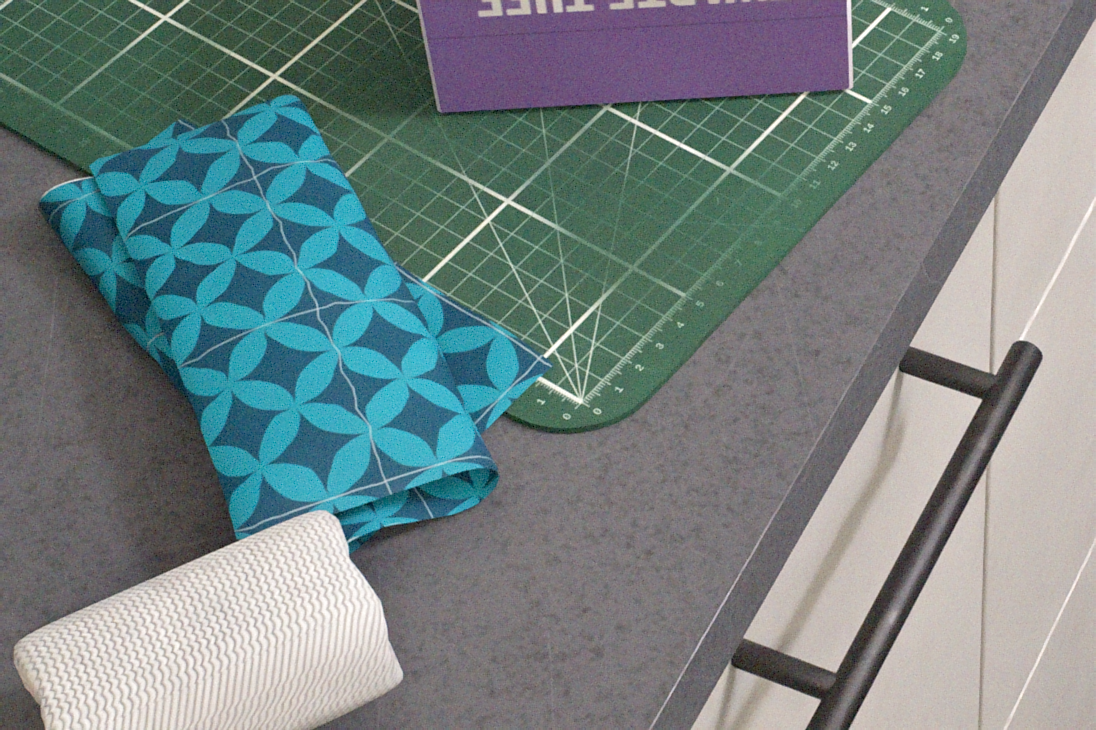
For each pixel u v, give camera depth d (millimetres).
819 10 833
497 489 760
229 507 730
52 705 652
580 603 734
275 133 823
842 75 855
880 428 908
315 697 675
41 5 892
